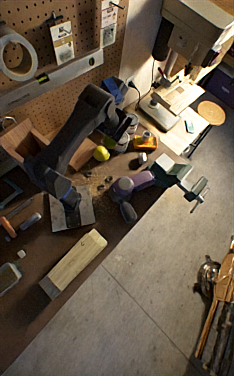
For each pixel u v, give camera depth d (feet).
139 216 2.812
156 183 3.032
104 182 2.935
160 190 3.049
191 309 5.020
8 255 2.314
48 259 2.372
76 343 4.325
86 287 4.802
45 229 2.509
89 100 1.345
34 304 2.164
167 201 6.191
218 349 3.707
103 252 2.520
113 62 2.740
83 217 2.623
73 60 2.118
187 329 4.819
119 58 2.780
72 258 2.260
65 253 2.434
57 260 2.385
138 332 4.611
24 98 1.923
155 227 5.765
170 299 5.027
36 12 1.532
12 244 2.369
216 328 3.973
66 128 1.281
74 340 4.340
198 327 4.881
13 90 1.795
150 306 4.879
